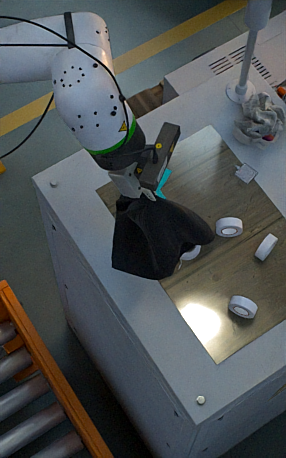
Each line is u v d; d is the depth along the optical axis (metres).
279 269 1.667
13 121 3.044
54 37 1.312
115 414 2.584
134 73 3.147
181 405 1.559
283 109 1.796
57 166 1.765
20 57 1.318
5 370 2.317
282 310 1.629
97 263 1.669
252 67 1.886
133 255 1.674
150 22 3.255
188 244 1.663
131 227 1.697
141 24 3.250
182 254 1.654
